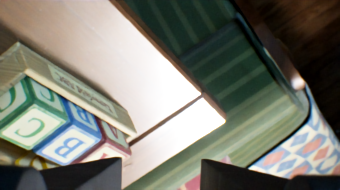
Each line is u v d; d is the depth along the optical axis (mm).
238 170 128
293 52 2100
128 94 609
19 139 513
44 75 507
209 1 981
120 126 590
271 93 894
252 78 888
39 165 587
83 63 554
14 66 497
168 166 923
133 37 554
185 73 624
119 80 589
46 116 506
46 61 529
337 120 2563
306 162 1625
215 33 944
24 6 483
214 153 931
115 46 553
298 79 915
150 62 587
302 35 2050
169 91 630
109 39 544
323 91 2356
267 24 1939
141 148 685
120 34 545
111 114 582
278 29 1978
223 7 966
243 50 895
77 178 112
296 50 2098
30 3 483
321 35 2090
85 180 110
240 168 131
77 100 540
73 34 524
